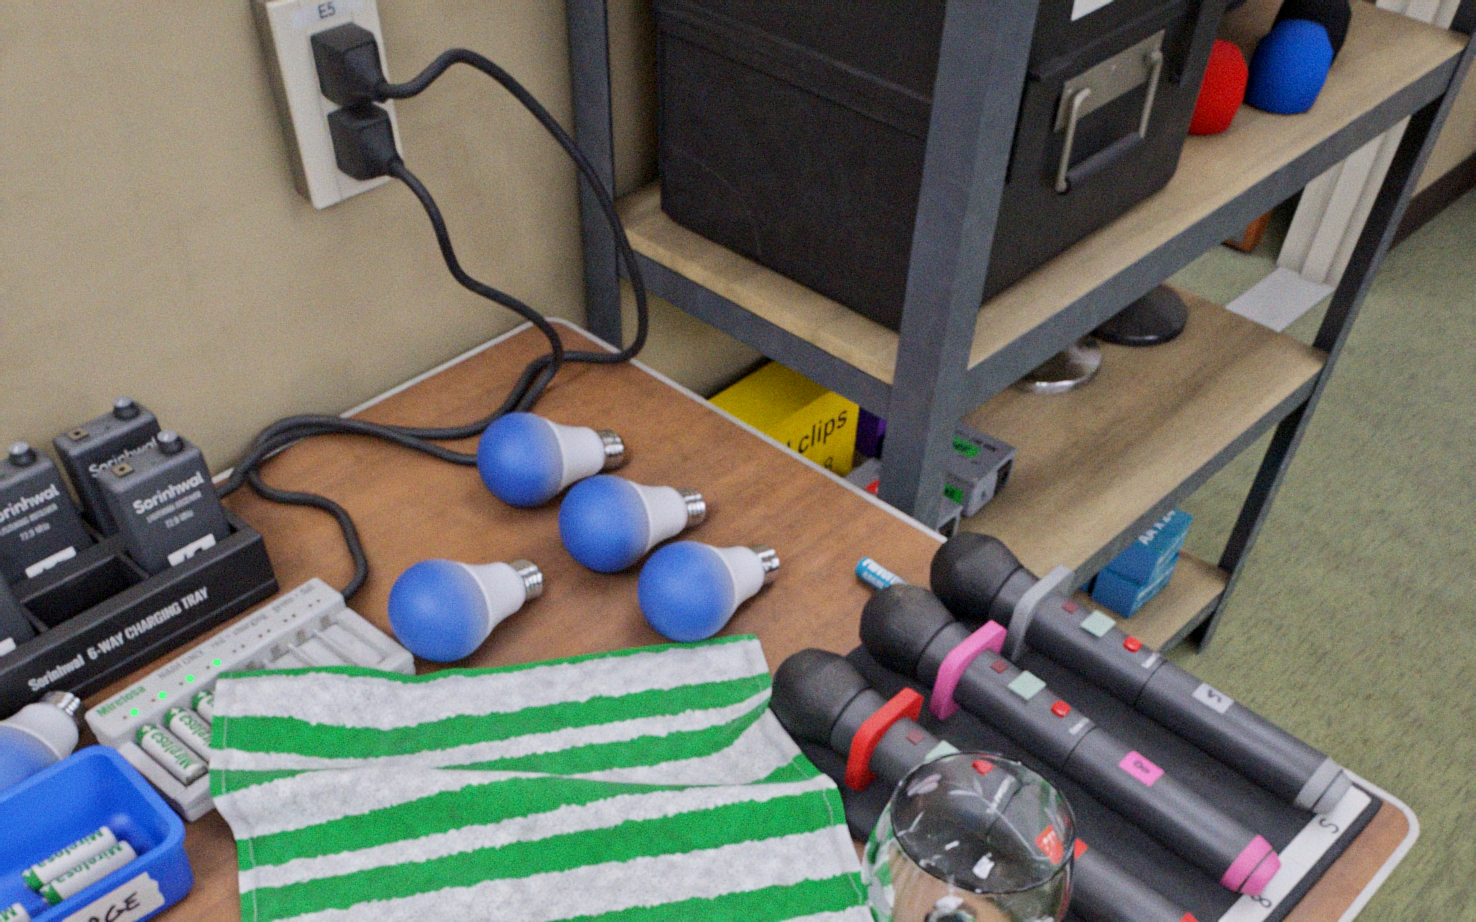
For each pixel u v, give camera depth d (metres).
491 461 0.842
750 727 0.741
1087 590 1.770
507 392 0.964
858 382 0.904
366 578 0.821
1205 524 2.077
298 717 0.730
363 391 0.952
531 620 0.817
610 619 0.820
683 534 0.873
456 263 0.829
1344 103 1.152
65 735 0.712
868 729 0.684
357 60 0.743
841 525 0.884
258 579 0.806
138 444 0.765
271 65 0.759
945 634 0.737
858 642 0.815
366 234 0.878
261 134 0.785
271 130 0.788
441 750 0.744
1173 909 0.643
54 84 0.687
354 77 0.748
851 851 0.709
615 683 0.781
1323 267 2.503
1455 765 1.779
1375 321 2.464
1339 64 1.203
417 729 0.753
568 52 0.913
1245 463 2.179
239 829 0.701
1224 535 2.062
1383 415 2.277
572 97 0.938
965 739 0.752
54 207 0.723
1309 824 0.722
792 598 0.838
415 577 0.747
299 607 0.778
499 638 0.807
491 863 0.697
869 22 0.768
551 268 1.017
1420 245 2.646
